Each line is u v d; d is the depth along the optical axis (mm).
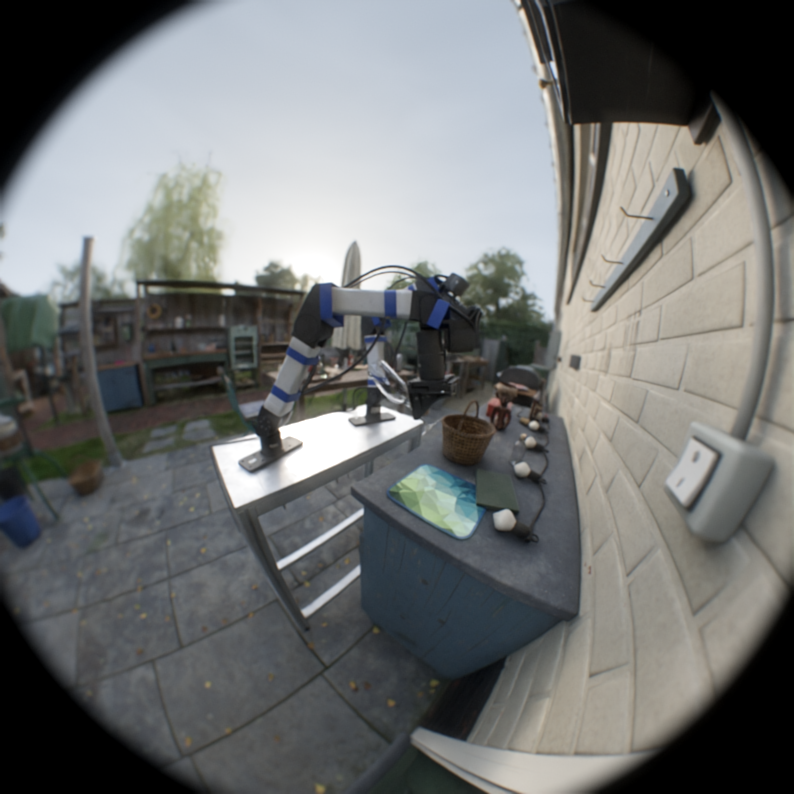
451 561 289
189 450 1602
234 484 382
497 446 684
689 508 59
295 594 712
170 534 754
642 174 131
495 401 1023
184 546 731
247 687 263
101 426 877
